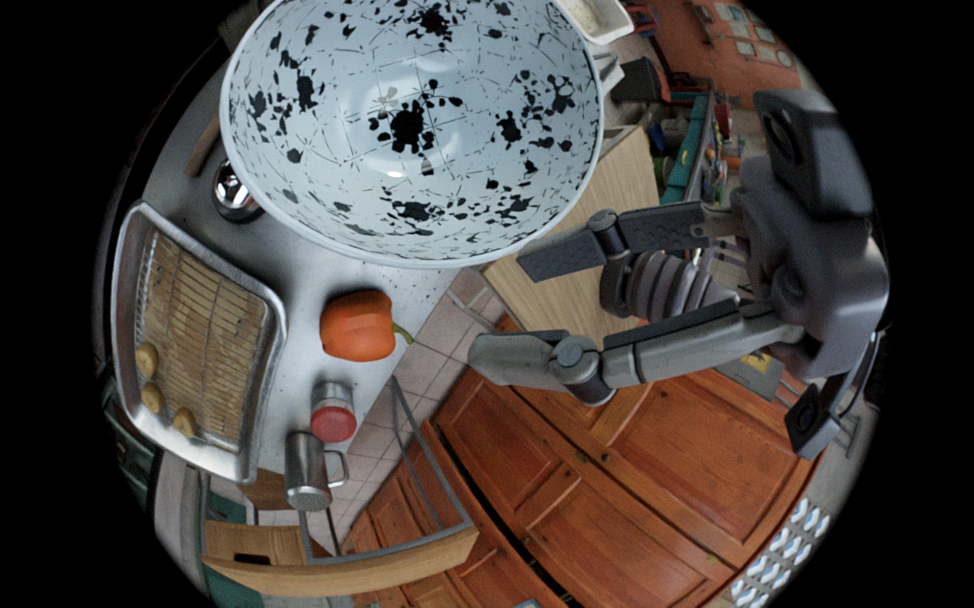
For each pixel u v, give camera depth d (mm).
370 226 165
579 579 560
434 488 1188
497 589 659
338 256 231
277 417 239
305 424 268
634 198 480
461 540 557
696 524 432
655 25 767
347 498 1464
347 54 109
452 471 1134
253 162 73
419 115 198
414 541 516
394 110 182
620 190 440
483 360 72
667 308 399
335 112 147
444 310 1370
